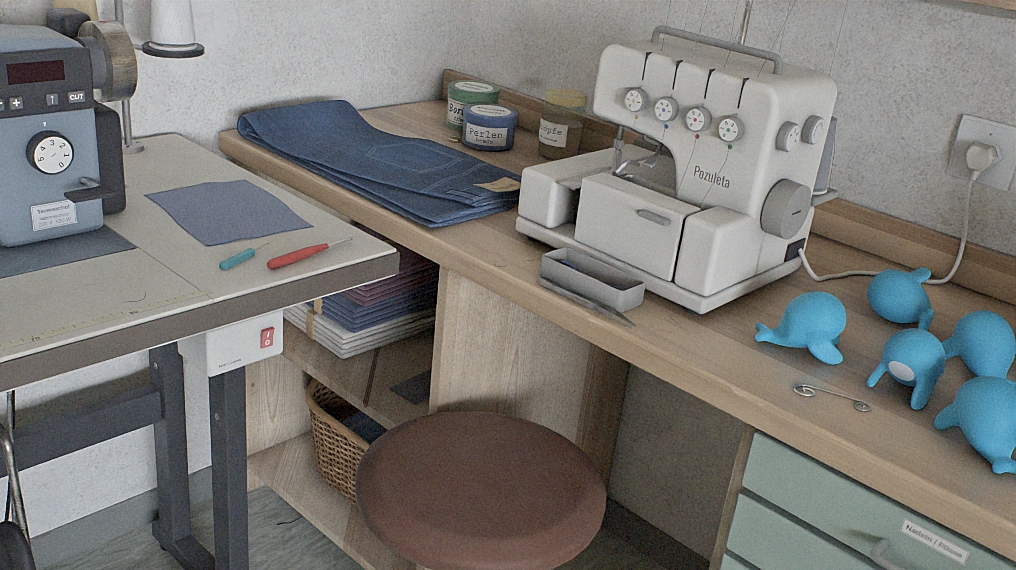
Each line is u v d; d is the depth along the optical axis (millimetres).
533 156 1667
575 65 1730
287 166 1500
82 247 1135
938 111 1312
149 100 1534
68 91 1076
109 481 1746
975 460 927
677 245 1139
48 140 1073
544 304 1177
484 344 1447
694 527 1800
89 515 1737
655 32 1243
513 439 1345
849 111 1399
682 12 1552
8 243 1104
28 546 1036
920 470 902
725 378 1024
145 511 1821
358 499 1224
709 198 1170
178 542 1733
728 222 1111
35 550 1679
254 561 1773
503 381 1518
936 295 1287
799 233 1250
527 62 1808
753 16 1468
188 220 1236
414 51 1891
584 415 1739
